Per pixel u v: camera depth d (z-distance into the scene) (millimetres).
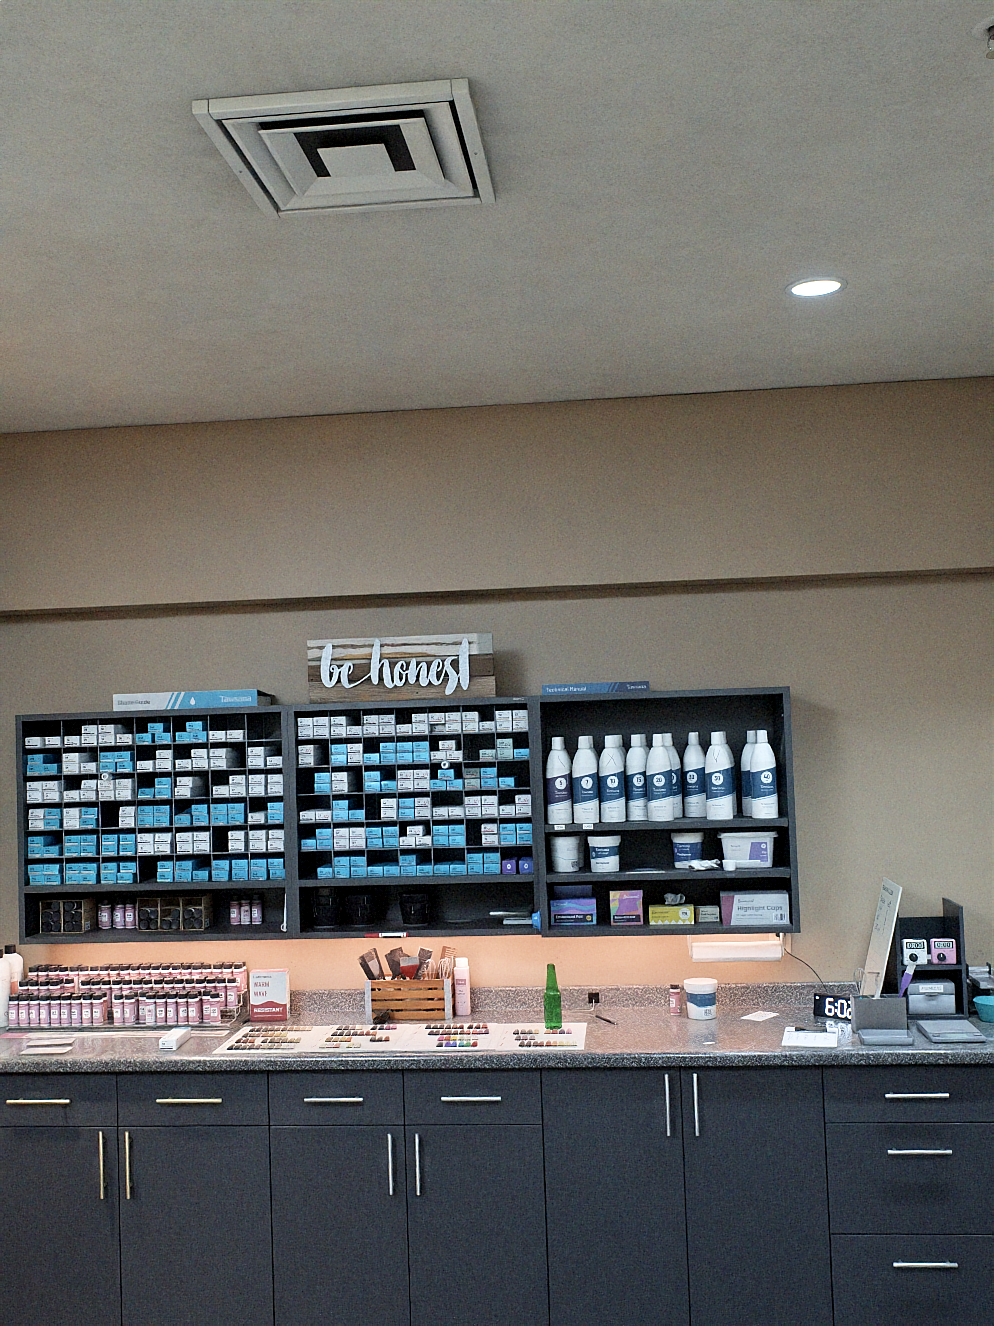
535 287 3152
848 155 2468
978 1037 3690
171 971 4378
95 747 4531
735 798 4214
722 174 2535
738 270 3082
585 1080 3738
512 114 2256
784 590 4333
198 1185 3835
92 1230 3860
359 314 3311
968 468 4126
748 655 4335
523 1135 3749
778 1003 4252
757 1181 3679
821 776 4295
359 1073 3803
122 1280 3845
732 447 4201
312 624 4485
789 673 4320
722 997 4270
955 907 4035
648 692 4059
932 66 2139
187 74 2082
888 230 2859
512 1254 3737
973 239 2931
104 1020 4279
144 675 4535
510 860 4182
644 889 4325
